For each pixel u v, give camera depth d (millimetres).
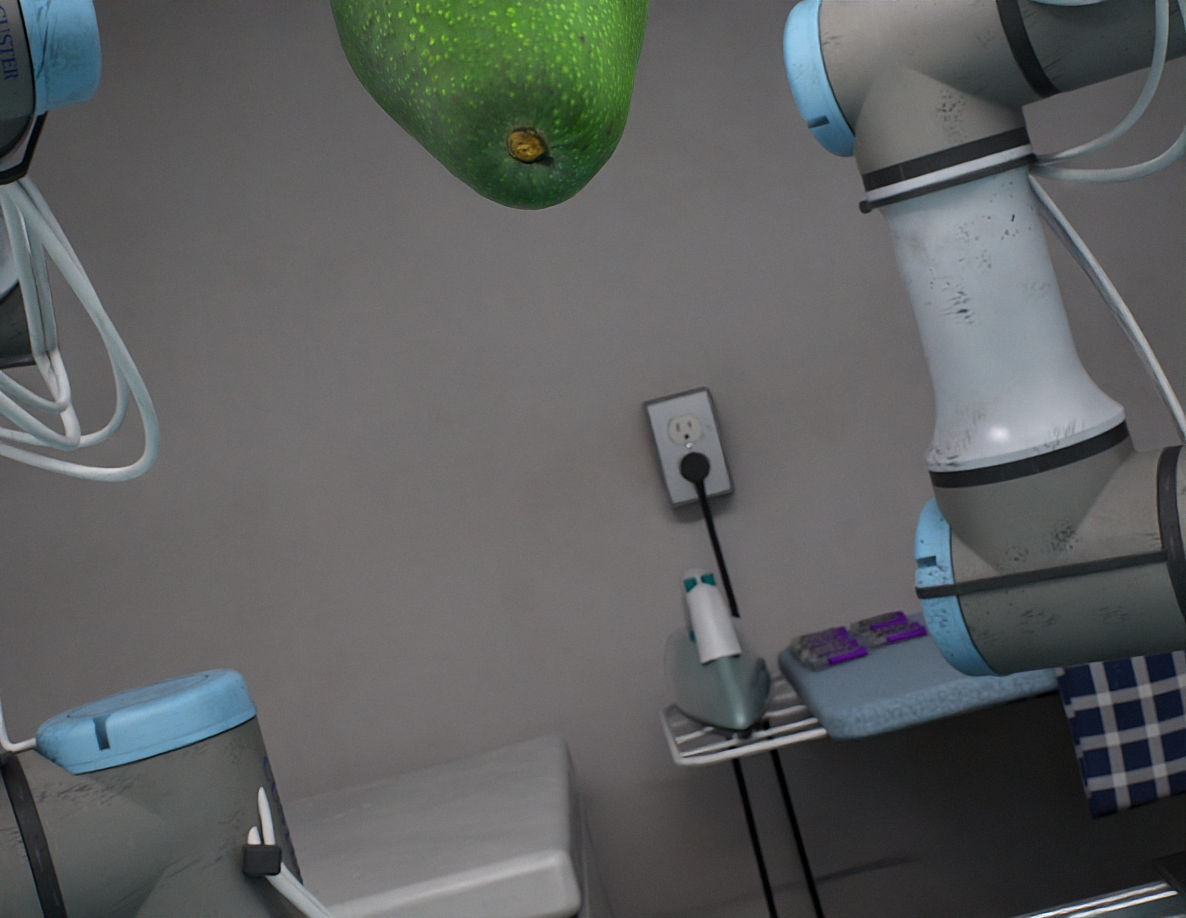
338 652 1940
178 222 1919
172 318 1923
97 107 1913
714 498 1943
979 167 758
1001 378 774
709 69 1926
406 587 1939
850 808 1959
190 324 1923
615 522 1942
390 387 1931
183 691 733
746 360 1939
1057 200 1940
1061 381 777
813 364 1940
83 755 718
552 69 327
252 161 1919
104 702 768
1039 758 1962
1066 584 768
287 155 1919
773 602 1949
